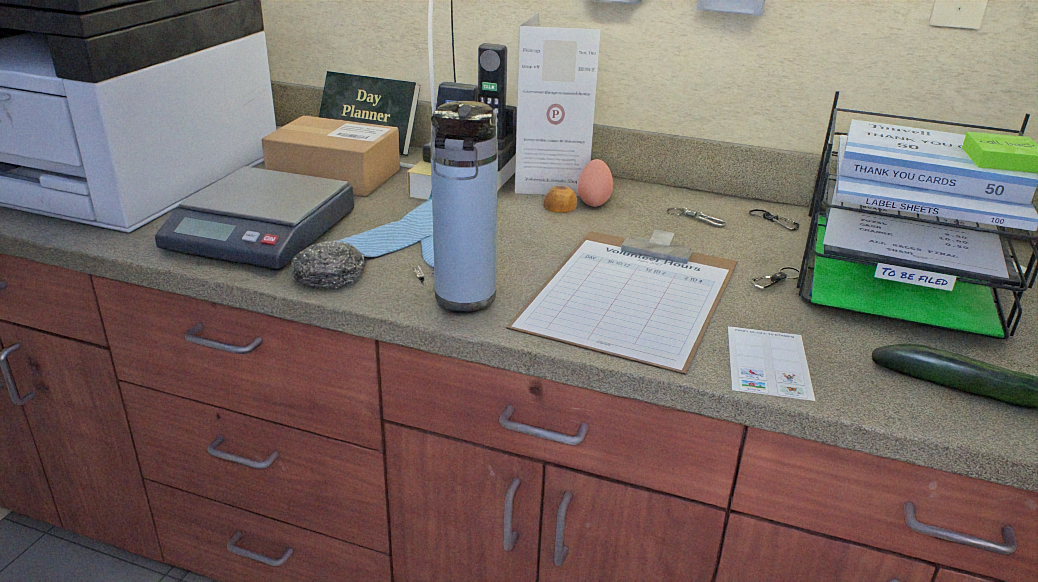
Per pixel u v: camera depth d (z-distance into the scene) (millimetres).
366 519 1252
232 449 1287
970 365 909
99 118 1136
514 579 1199
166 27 1212
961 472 850
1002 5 1175
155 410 1309
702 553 1053
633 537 1081
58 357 1333
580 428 1014
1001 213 963
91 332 1275
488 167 955
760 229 1300
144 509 1450
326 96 1577
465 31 1470
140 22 1164
